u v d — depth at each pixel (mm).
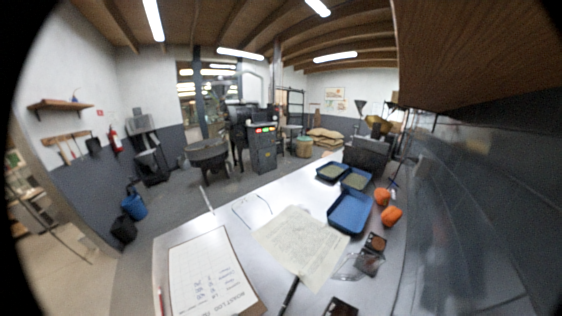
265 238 353
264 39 2031
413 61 107
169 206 1340
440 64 83
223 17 1084
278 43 1973
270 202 511
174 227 1064
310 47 2160
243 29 1542
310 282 236
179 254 236
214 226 364
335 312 159
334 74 3814
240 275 234
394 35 1304
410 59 106
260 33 1550
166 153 2100
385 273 237
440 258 126
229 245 307
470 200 112
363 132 3940
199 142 2051
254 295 196
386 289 197
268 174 2447
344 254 308
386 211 381
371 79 3059
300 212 466
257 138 2056
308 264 283
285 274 256
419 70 124
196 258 244
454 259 94
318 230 391
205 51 1850
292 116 4878
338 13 1071
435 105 279
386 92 2921
